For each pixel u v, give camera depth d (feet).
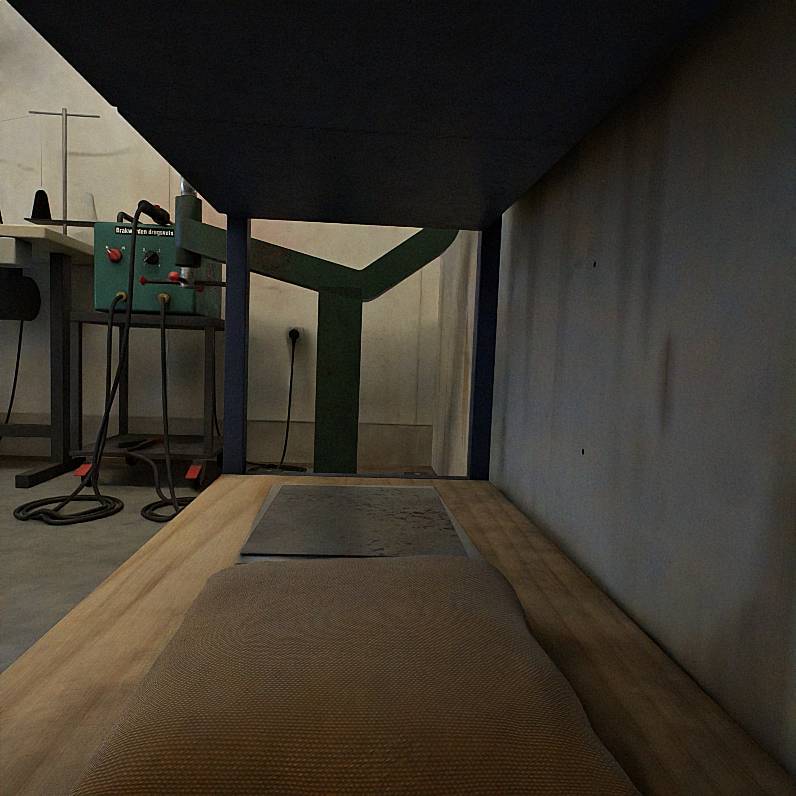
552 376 2.978
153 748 0.918
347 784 0.919
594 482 2.415
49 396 7.131
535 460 3.210
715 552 1.598
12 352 7.063
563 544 2.744
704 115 1.719
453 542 2.499
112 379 7.166
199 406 7.262
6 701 1.314
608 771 0.958
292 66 1.664
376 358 7.365
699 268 1.719
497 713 1.004
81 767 1.119
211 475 6.480
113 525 4.573
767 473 1.408
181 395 7.237
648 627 1.942
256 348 7.255
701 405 1.686
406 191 2.898
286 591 1.388
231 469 3.755
